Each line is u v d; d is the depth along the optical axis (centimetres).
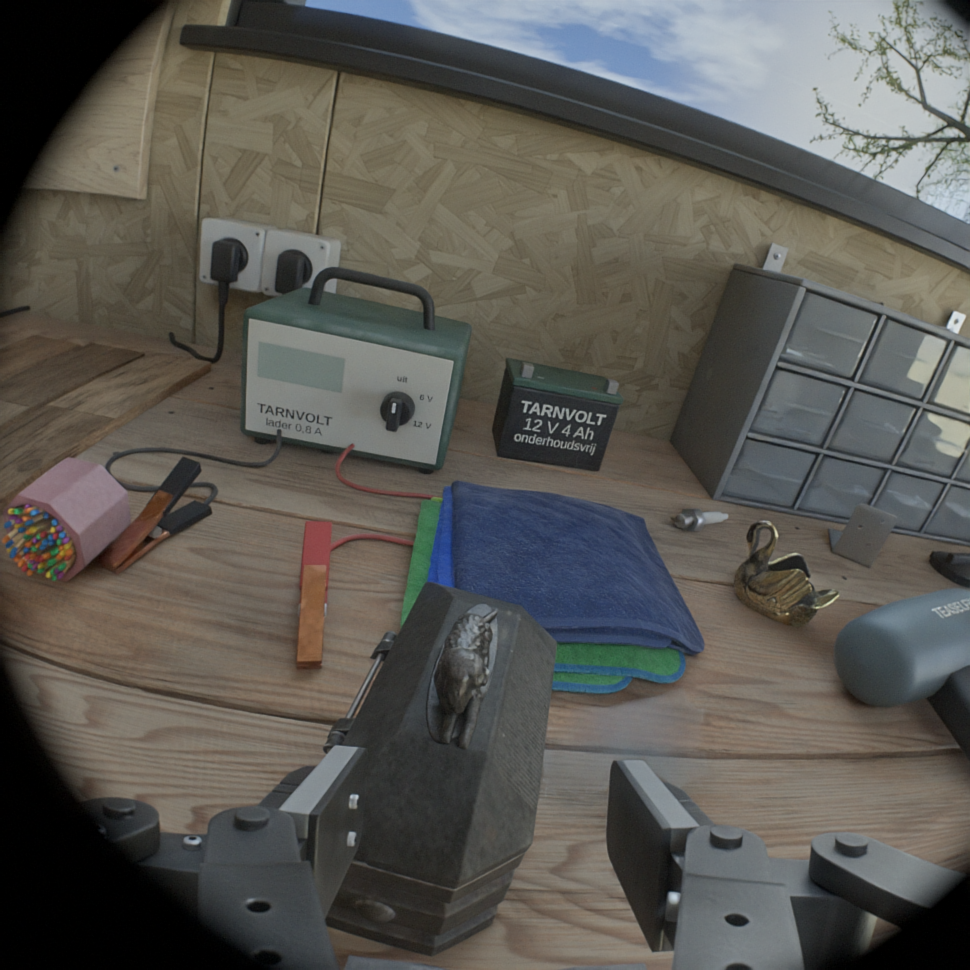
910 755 28.5
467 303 60.5
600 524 37.9
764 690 30.6
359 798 10.1
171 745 18.6
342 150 52.5
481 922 15.4
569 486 49.5
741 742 26.5
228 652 23.6
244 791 18.0
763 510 56.1
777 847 21.2
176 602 25.2
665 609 31.8
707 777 24.1
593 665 27.6
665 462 62.0
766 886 5.2
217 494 34.4
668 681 28.6
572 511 38.3
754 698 29.8
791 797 23.8
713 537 47.4
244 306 58.2
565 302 61.5
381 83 50.1
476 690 15.1
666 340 64.5
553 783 22.1
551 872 18.4
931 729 30.1
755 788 24.0
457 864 12.4
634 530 41.3
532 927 16.4
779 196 58.1
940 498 58.5
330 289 56.2
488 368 64.0
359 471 42.3
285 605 27.4
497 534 33.3
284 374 38.8
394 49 52.0
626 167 55.8
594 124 51.2
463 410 60.9
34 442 31.5
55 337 50.3
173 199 52.4
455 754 13.8
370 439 41.7
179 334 58.7
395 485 41.7
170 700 20.4
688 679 30.1
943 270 63.5
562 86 55.2
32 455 30.2
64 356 44.5
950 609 31.8
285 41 45.0
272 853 5.8
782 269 62.0
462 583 28.2
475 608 19.2
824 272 62.6
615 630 28.7
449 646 15.8
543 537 34.4
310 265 53.1
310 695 22.9
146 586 25.5
